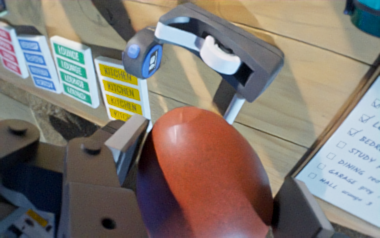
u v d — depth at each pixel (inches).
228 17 12.89
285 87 13.87
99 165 2.34
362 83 11.60
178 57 15.93
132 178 96.87
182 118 3.69
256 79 11.73
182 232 3.41
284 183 4.33
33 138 2.26
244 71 13.29
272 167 18.06
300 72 12.92
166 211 3.45
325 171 15.75
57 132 104.89
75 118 89.27
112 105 21.07
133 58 14.10
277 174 18.26
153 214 3.60
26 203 2.35
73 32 18.75
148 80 18.34
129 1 14.91
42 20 19.54
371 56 10.63
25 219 155.61
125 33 16.60
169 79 17.39
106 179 2.20
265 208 3.73
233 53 12.49
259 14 12.06
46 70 22.63
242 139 3.92
